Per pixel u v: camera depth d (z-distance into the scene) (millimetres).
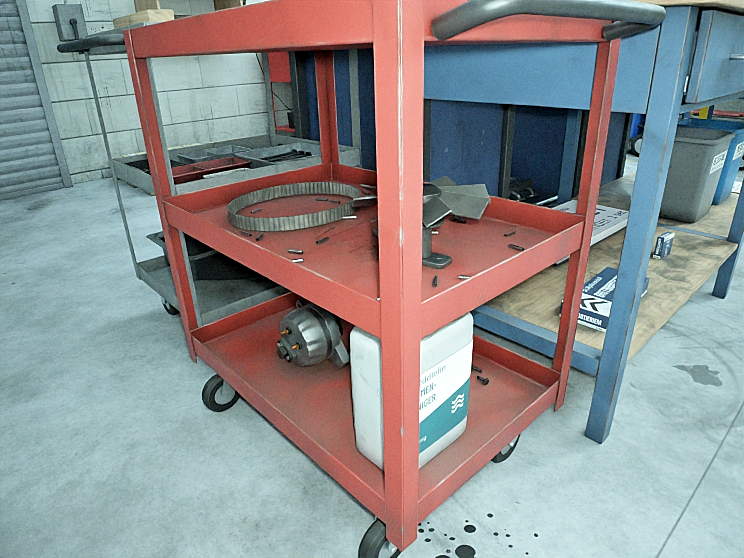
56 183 3355
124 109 3584
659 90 761
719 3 663
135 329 1564
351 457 837
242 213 1053
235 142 1718
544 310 1187
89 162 3529
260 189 1166
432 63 1067
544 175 2300
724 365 1285
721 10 783
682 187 1697
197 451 1069
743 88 951
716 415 1112
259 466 1026
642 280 898
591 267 1406
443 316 597
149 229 2484
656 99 768
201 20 662
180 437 1110
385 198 496
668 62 739
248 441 1094
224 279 1433
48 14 3094
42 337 1533
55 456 1060
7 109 3048
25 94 3090
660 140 782
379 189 498
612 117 2267
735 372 1255
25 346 1485
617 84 804
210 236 864
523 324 1130
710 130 1770
